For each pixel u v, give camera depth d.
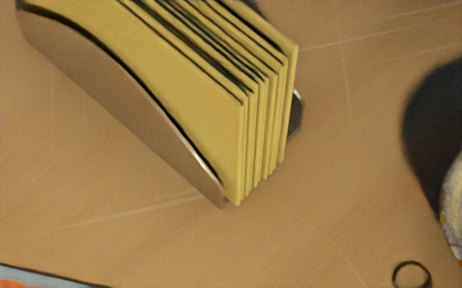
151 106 0.455
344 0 0.550
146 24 0.408
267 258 0.485
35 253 0.484
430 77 0.530
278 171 0.505
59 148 0.509
